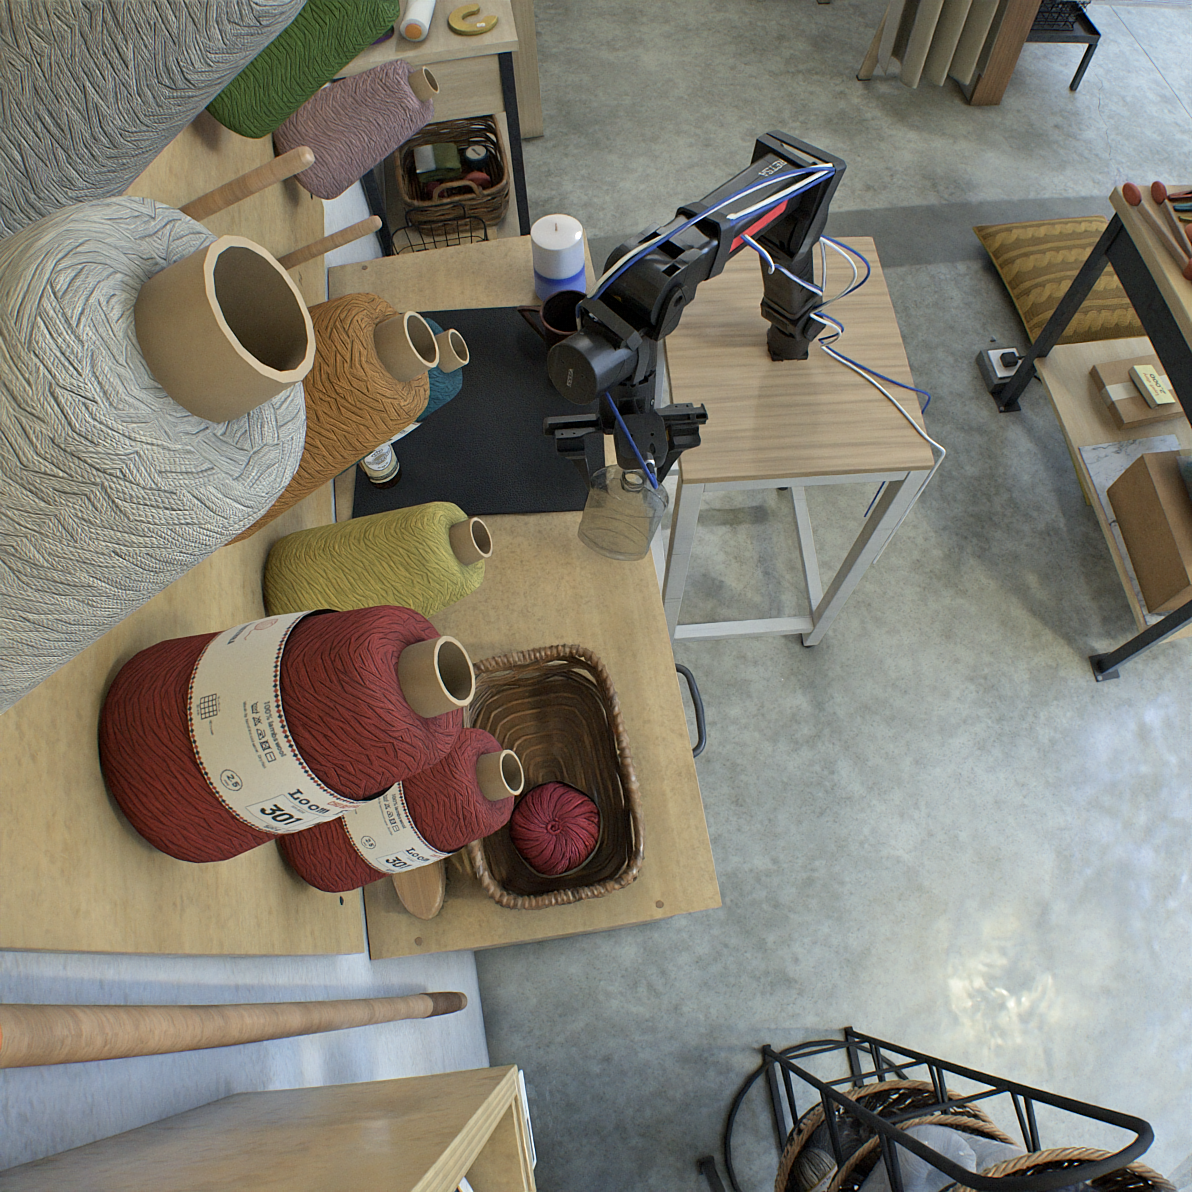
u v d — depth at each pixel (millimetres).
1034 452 2197
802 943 1773
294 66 668
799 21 2860
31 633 198
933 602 2049
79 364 159
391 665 417
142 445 168
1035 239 2309
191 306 170
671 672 1117
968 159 2597
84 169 296
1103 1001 1699
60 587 186
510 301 1337
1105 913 1769
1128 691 1956
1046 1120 1613
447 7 1615
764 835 1859
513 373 1282
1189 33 2916
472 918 1009
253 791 417
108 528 175
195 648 451
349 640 413
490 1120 433
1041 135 2649
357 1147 344
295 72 673
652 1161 1616
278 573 752
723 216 822
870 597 2056
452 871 1029
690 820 1048
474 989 1693
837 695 1970
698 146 2612
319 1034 769
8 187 286
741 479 1254
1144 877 1794
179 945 482
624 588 1160
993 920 1776
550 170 2580
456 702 422
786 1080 1496
